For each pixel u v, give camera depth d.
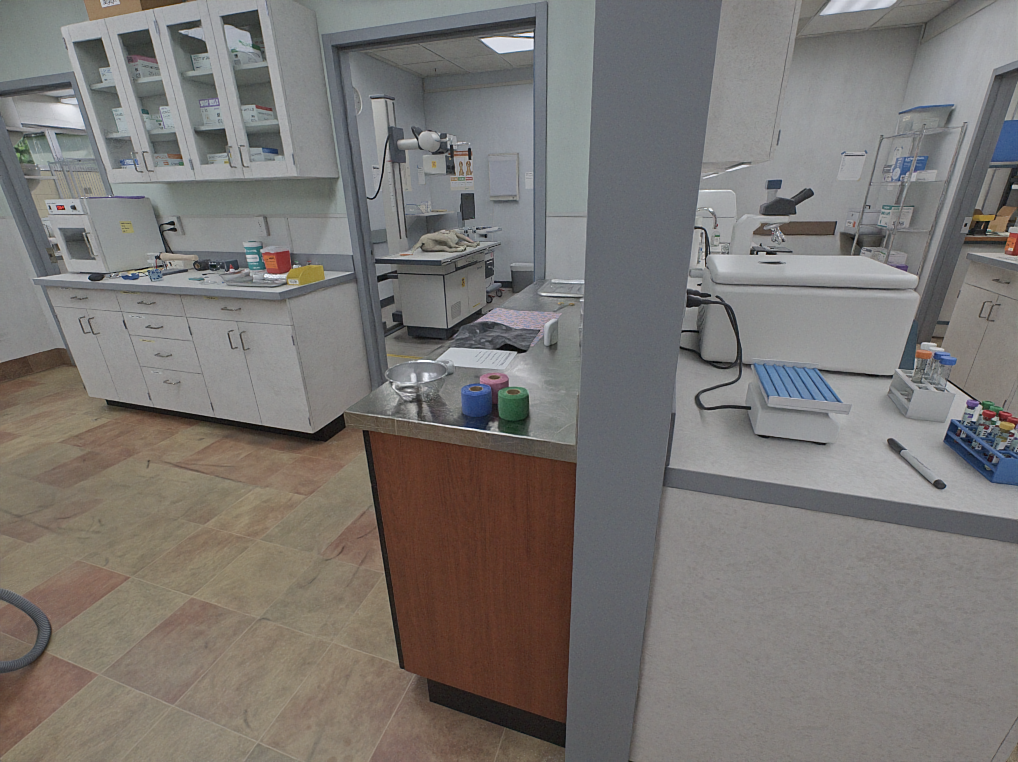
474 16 2.092
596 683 0.988
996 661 0.719
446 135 4.132
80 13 2.746
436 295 4.294
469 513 1.000
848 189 5.167
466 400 0.950
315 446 2.650
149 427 2.914
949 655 0.740
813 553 0.750
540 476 0.906
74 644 1.501
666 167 0.600
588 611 0.921
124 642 1.504
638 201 0.625
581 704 1.027
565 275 2.399
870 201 5.144
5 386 3.612
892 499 0.682
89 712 1.301
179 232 3.078
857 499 0.694
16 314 3.748
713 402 1.000
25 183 3.585
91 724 1.271
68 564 1.832
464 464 0.956
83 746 1.221
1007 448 0.721
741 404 0.988
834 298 1.065
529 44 4.822
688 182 0.598
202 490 2.275
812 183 5.250
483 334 1.490
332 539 1.933
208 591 1.692
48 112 6.735
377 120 4.302
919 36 4.557
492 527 0.994
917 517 0.676
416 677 1.375
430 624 1.180
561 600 1.008
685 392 1.052
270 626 1.549
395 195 4.529
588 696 1.011
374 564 1.798
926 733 0.804
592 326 0.708
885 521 0.693
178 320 2.595
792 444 0.832
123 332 2.782
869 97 4.835
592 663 0.970
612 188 0.629
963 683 0.750
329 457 2.536
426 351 4.191
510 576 1.030
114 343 2.847
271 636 1.514
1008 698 0.735
